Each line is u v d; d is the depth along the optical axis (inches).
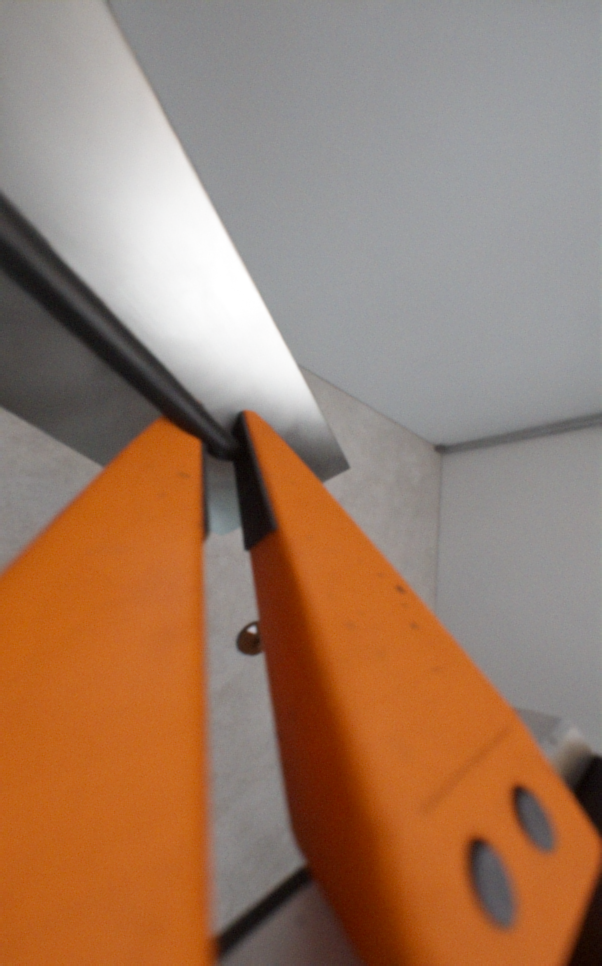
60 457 11.51
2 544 10.11
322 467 4.32
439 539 29.48
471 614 24.20
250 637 14.63
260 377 3.01
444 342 16.47
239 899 12.93
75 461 11.79
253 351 2.80
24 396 2.40
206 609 14.08
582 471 21.41
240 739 14.09
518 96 7.42
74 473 11.71
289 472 2.14
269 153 9.32
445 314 14.53
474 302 13.59
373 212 10.53
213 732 13.38
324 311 15.56
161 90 8.30
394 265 12.40
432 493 30.47
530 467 24.63
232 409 3.15
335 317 15.86
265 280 14.18
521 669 20.10
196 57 7.60
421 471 29.75
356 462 23.28
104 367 2.46
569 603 19.28
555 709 17.98
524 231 10.39
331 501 2.02
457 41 6.76
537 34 6.52
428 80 7.39
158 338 2.45
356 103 7.97
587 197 9.19
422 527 28.06
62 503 11.32
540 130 7.94
